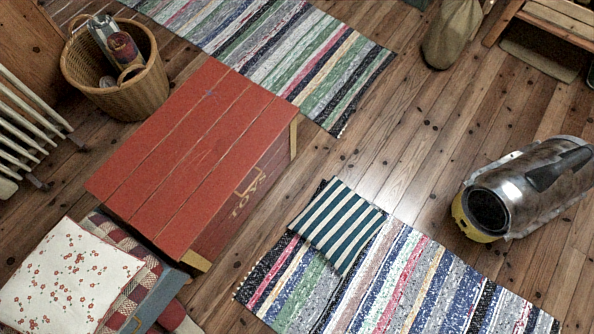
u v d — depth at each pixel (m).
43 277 0.891
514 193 1.120
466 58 1.809
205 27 1.865
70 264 0.904
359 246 1.348
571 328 1.300
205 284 1.351
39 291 0.875
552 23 1.586
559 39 1.847
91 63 1.587
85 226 1.040
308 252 1.400
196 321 1.298
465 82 1.748
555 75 1.757
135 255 1.012
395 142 1.608
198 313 1.309
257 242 1.418
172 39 1.837
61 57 1.415
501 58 1.813
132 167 1.100
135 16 1.899
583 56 1.798
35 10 1.358
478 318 1.308
